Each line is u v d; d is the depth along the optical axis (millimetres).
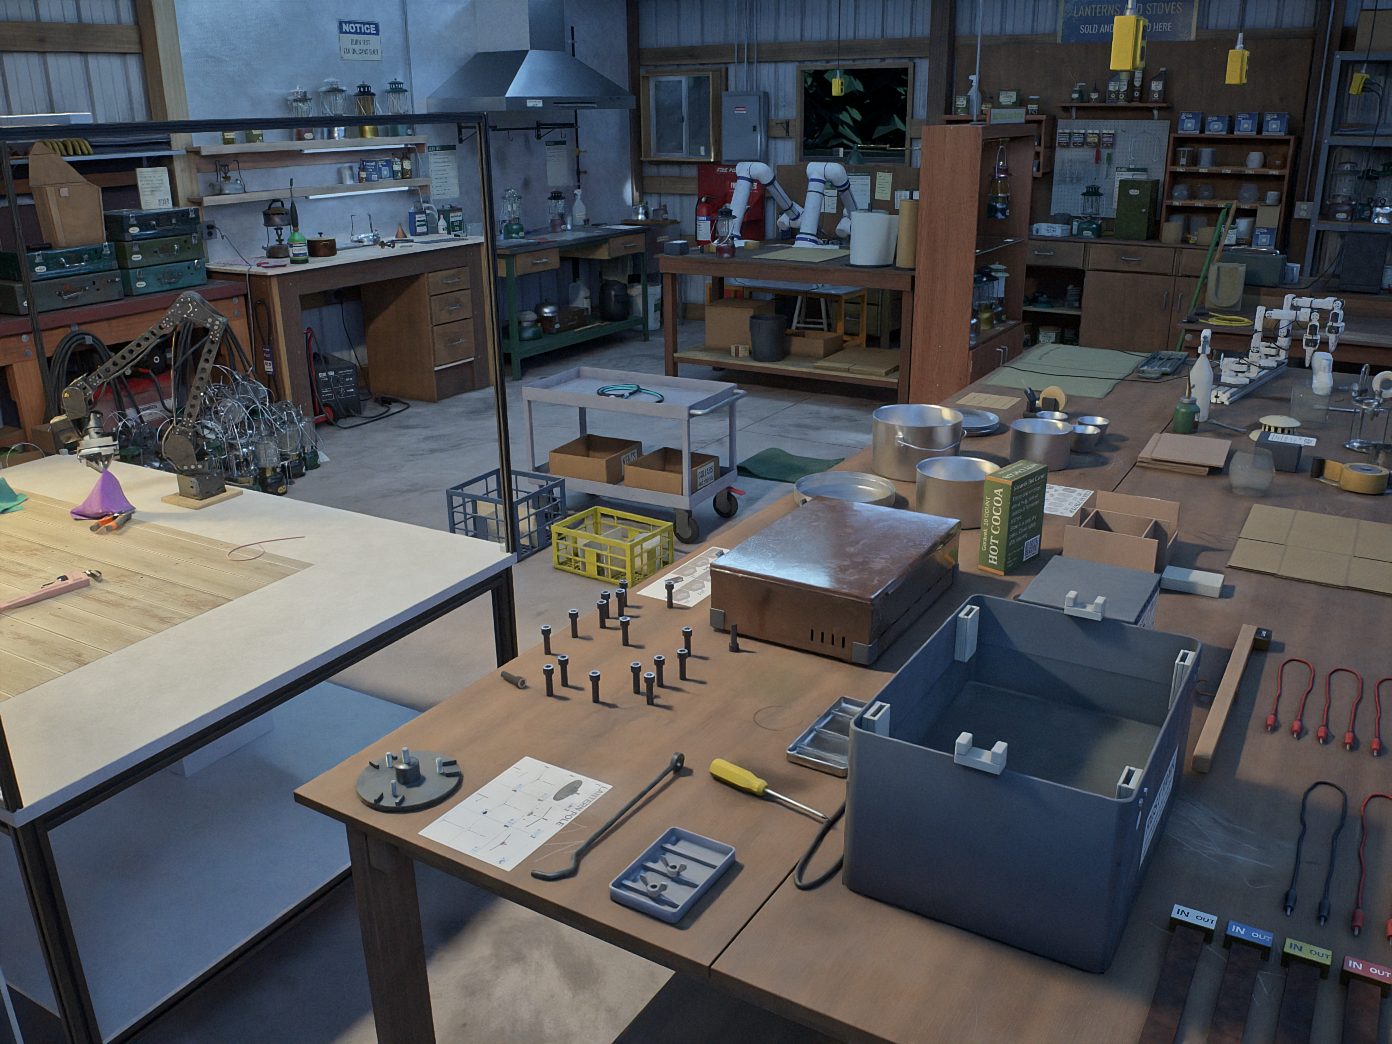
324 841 2579
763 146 9262
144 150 6034
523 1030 2346
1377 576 2324
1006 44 8123
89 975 2167
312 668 2310
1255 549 2474
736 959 1311
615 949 2576
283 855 2530
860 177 8977
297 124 2062
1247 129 7272
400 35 7473
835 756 1704
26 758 1945
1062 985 1262
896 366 7063
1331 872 1431
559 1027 2353
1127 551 2273
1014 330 6929
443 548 2874
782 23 8983
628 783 1660
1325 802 1583
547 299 8654
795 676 1966
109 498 3083
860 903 1402
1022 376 4100
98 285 5531
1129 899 1324
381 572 2729
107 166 6029
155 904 2369
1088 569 2033
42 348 3603
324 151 6948
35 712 2097
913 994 1254
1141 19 2219
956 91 8395
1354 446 3217
